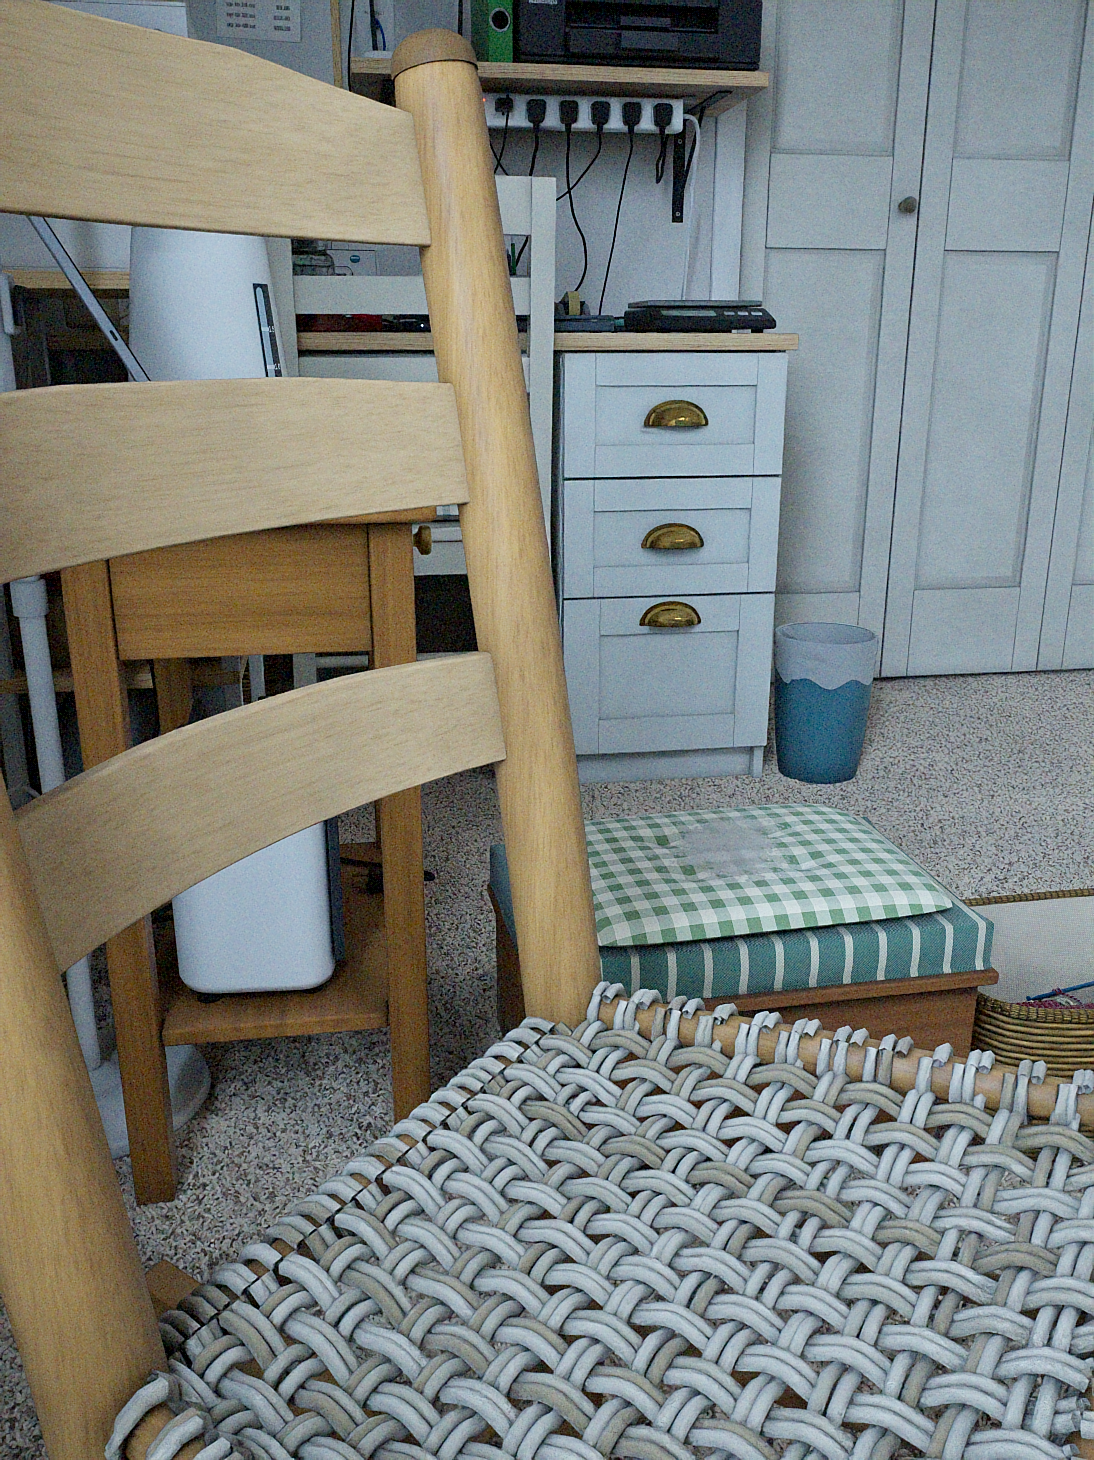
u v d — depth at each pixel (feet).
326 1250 1.654
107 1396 1.358
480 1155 1.865
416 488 1.962
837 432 8.476
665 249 7.815
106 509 1.519
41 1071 1.278
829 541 8.701
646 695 6.864
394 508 1.934
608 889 3.422
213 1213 3.613
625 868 3.540
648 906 3.319
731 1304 1.604
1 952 1.242
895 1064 2.013
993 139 8.063
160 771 1.581
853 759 7.074
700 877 3.531
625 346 6.219
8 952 1.248
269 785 1.754
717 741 6.989
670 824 3.855
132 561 3.113
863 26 7.730
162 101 1.618
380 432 1.910
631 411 6.386
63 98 1.490
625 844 3.704
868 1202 1.795
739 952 3.291
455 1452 1.397
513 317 2.015
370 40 7.179
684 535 6.529
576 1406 1.457
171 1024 3.559
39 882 1.378
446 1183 1.813
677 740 6.947
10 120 1.422
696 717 6.925
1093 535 9.016
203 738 1.652
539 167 7.552
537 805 2.111
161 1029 3.562
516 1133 1.936
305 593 3.207
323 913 3.638
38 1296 1.316
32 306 5.425
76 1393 1.347
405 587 3.218
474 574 2.065
